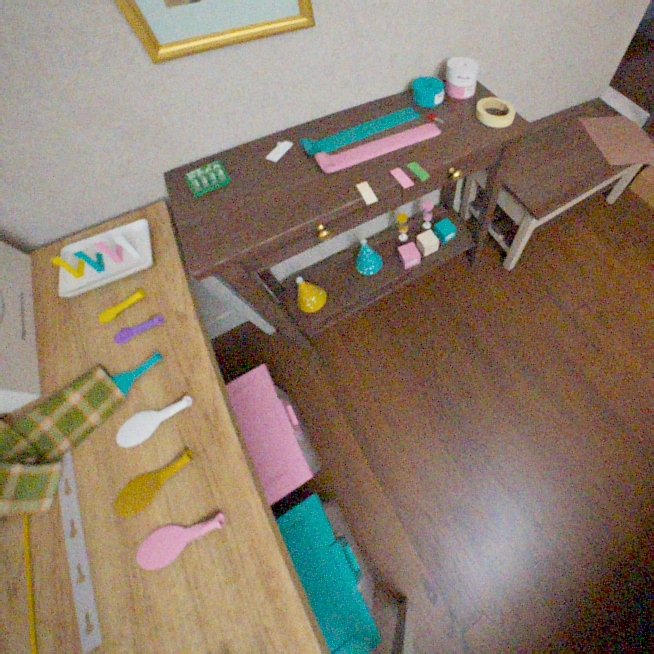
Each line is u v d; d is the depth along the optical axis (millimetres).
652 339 1449
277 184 706
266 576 390
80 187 624
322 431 1127
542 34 1119
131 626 346
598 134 1491
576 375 1330
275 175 719
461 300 1467
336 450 1099
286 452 835
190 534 400
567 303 1510
